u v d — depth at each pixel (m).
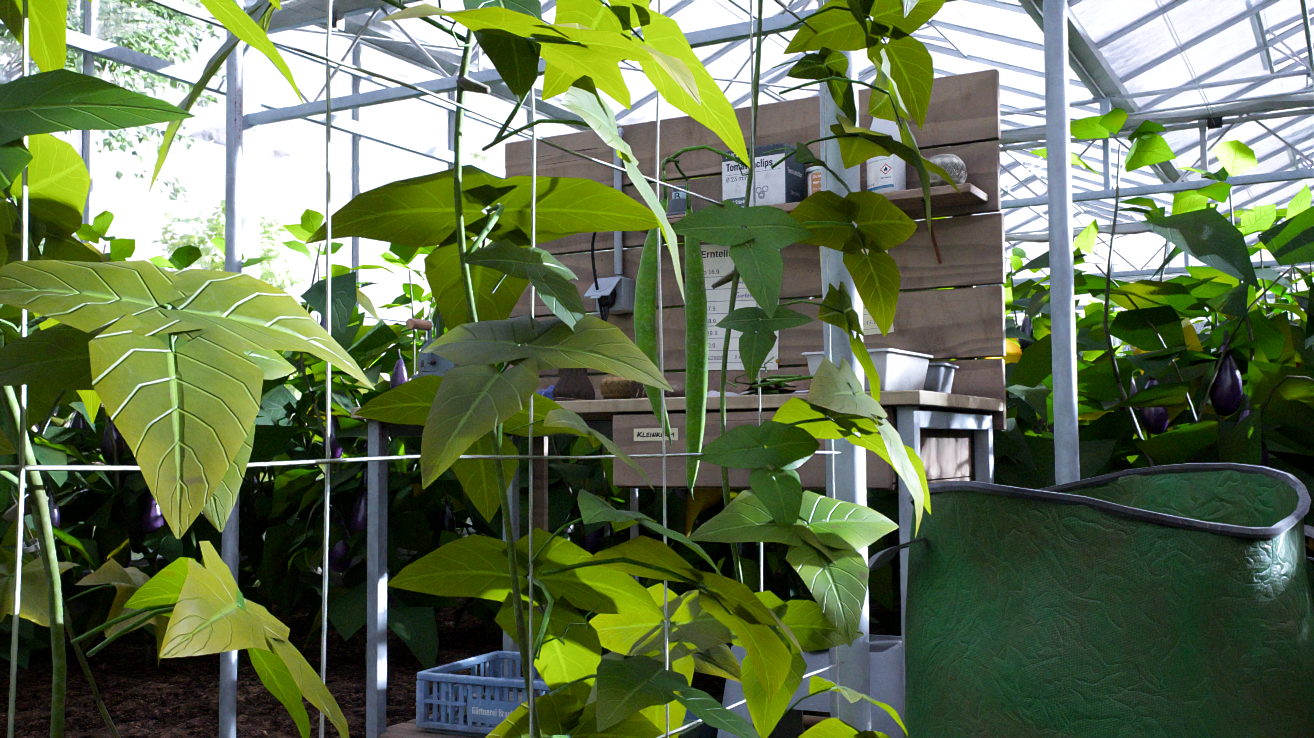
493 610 4.299
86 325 0.357
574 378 2.587
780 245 0.865
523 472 3.680
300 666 0.411
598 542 3.641
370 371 3.906
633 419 2.298
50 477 3.693
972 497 1.422
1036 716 1.342
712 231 0.862
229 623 0.391
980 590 1.428
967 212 2.569
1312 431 2.866
